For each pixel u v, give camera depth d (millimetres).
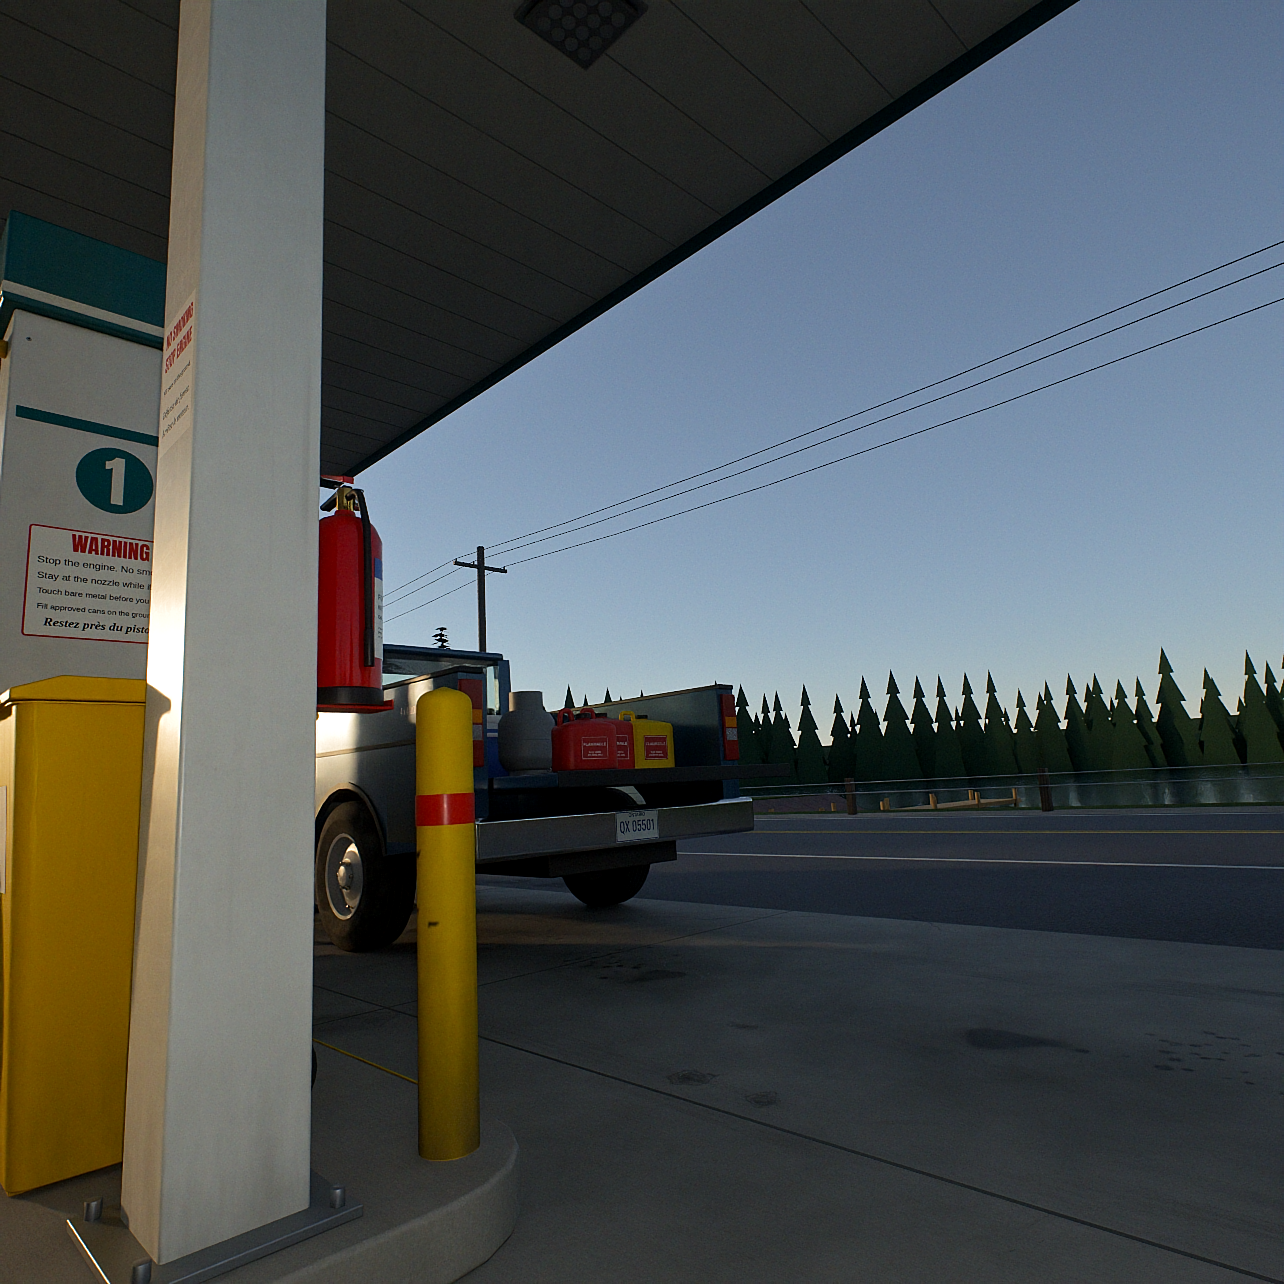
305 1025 1382
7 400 2150
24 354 2190
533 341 6644
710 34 4004
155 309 2408
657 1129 1912
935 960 3462
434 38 3946
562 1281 1340
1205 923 3924
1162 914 4209
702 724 5094
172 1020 1252
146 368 2394
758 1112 1978
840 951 3741
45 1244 1305
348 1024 2961
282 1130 1332
